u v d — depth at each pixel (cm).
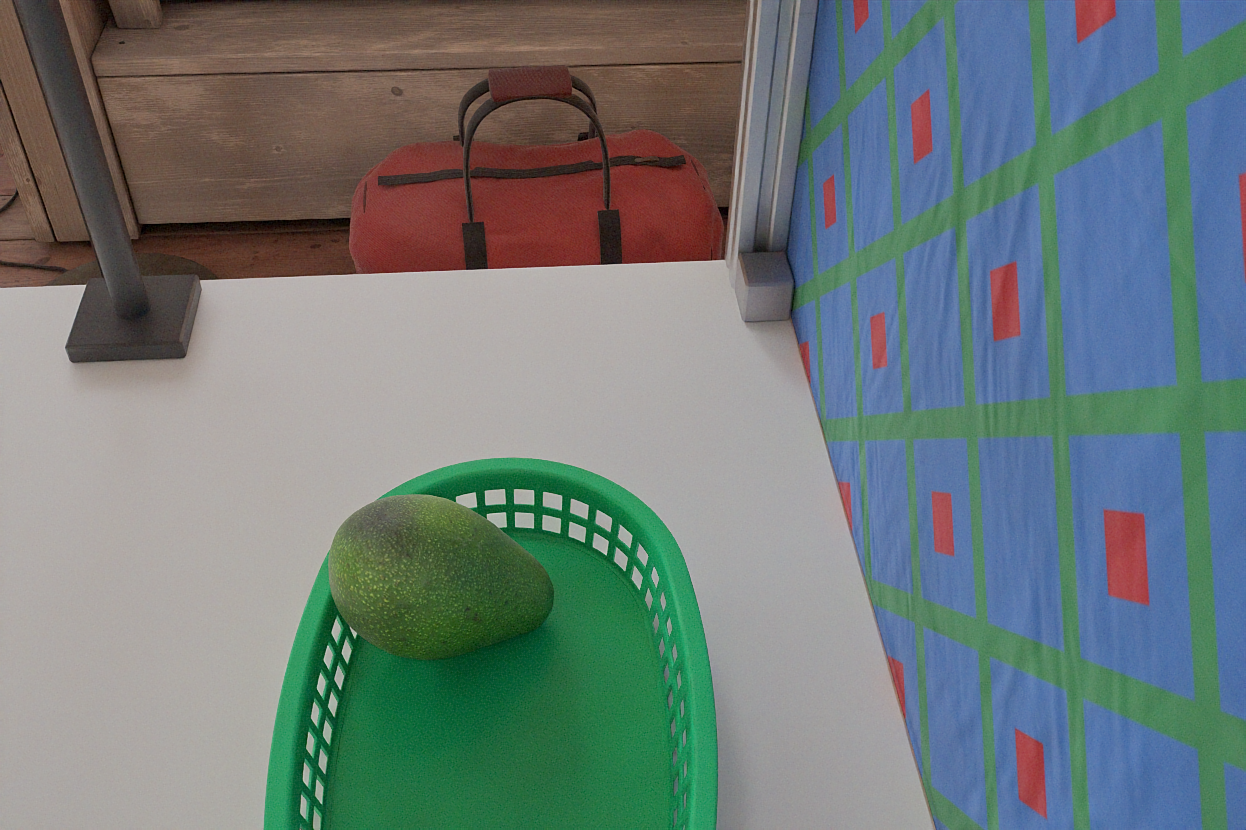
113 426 64.9
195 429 64.8
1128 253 31.8
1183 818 30.4
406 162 165.8
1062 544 36.6
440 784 50.6
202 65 173.8
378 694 53.6
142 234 194.2
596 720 52.8
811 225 65.9
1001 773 42.3
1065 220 35.4
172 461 63.2
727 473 63.2
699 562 59.1
